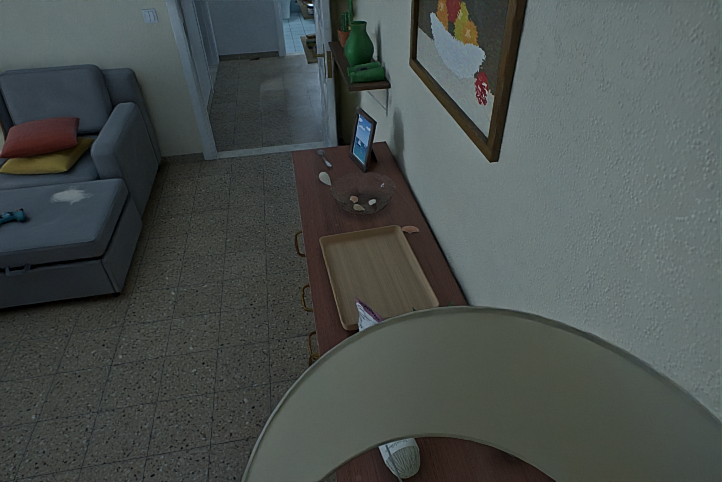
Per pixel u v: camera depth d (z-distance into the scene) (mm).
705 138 516
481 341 398
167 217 3172
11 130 2771
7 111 3047
